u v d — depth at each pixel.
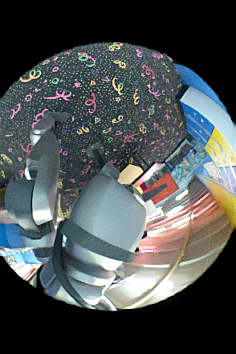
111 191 0.072
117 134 0.869
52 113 0.377
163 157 2.069
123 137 0.942
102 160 0.823
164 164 2.373
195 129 0.752
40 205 0.101
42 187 0.114
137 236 0.064
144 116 0.759
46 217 0.110
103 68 0.218
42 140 0.188
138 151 1.313
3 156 0.298
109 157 1.151
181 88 0.338
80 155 0.897
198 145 1.431
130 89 0.441
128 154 1.279
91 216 0.053
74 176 1.149
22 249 0.572
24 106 0.193
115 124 0.746
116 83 0.370
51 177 0.141
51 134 0.233
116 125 0.761
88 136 0.744
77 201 0.060
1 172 0.352
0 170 0.329
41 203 0.103
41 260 0.076
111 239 0.051
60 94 0.305
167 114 0.795
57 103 0.355
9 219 0.409
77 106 0.454
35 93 0.175
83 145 0.806
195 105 0.324
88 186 0.068
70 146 0.740
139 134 0.994
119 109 0.610
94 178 0.076
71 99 0.383
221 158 0.384
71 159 0.880
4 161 0.335
